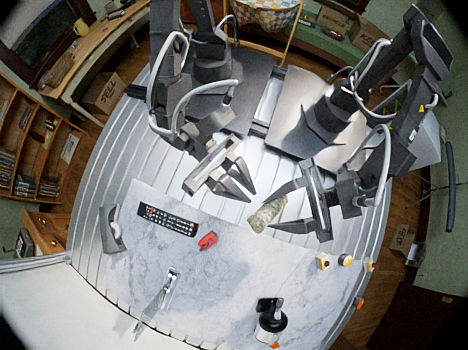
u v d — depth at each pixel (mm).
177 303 371
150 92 185
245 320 361
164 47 156
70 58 580
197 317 361
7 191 393
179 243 417
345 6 944
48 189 915
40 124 781
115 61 1463
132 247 407
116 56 1432
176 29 153
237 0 782
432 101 97
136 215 430
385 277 995
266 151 482
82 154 1263
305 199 451
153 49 179
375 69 211
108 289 363
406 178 1258
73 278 318
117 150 477
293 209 445
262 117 508
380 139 508
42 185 833
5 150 355
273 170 470
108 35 771
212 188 283
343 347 524
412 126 131
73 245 396
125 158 471
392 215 1161
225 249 416
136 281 381
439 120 893
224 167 316
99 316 256
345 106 366
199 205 444
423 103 105
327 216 230
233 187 267
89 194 440
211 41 340
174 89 231
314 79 502
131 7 820
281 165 473
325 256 376
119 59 1508
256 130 454
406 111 131
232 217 439
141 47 1615
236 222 447
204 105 463
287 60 1546
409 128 135
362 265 394
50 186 943
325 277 392
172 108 249
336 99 360
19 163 593
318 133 440
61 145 1151
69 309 187
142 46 1620
